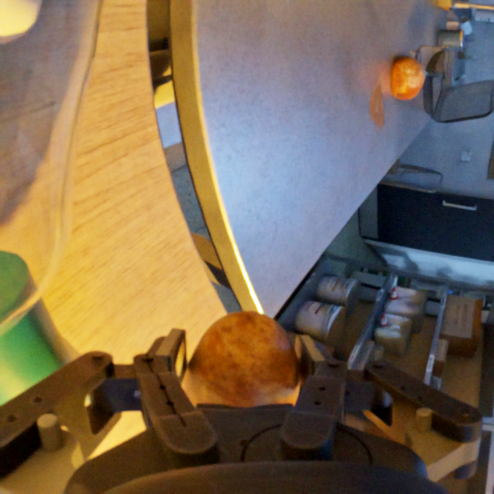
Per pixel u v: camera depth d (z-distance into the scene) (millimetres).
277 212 274
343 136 409
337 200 420
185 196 902
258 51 208
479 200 2605
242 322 100
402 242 2974
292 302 1623
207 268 266
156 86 401
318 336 1580
